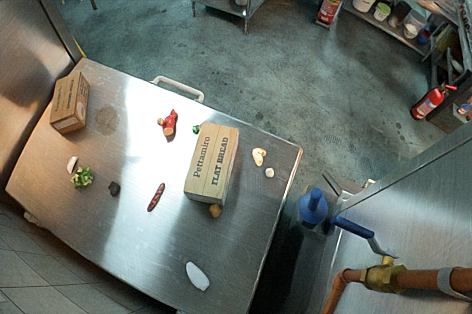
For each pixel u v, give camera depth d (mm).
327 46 2273
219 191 664
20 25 351
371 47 2480
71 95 575
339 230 613
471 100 1943
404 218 353
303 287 721
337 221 273
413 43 2522
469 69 1794
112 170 652
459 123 2248
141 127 721
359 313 364
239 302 672
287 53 2094
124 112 713
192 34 1863
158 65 1684
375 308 329
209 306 642
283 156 852
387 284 247
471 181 242
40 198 525
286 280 997
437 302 224
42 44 479
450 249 238
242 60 1930
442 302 218
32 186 519
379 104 2238
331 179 917
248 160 810
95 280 636
